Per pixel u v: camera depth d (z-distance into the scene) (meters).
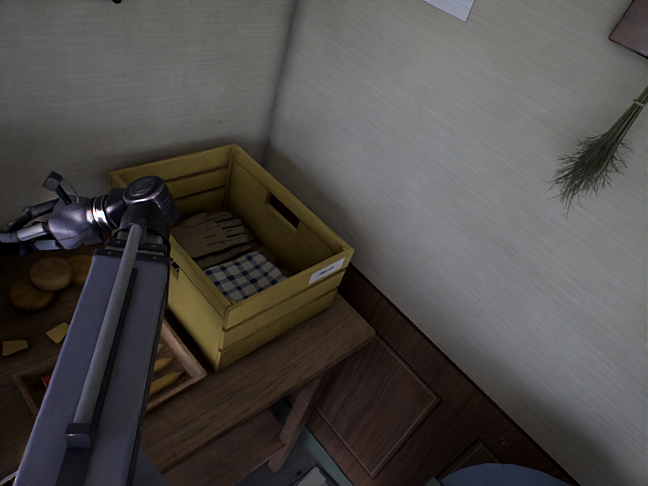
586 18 0.645
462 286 0.938
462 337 0.980
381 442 1.306
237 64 1.024
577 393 0.831
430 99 0.858
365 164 1.023
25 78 0.768
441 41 0.807
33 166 0.875
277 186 1.035
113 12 0.789
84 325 0.539
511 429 0.963
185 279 0.836
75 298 0.917
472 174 0.845
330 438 1.499
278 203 1.301
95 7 0.766
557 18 0.670
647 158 0.645
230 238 1.091
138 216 0.700
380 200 1.024
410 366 1.122
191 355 0.863
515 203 0.803
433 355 1.056
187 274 0.823
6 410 0.742
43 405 0.467
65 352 0.511
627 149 0.659
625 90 0.639
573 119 0.697
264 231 1.129
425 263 0.989
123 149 0.977
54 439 0.447
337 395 1.391
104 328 0.512
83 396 0.455
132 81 0.892
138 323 0.560
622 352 0.752
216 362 0.864
